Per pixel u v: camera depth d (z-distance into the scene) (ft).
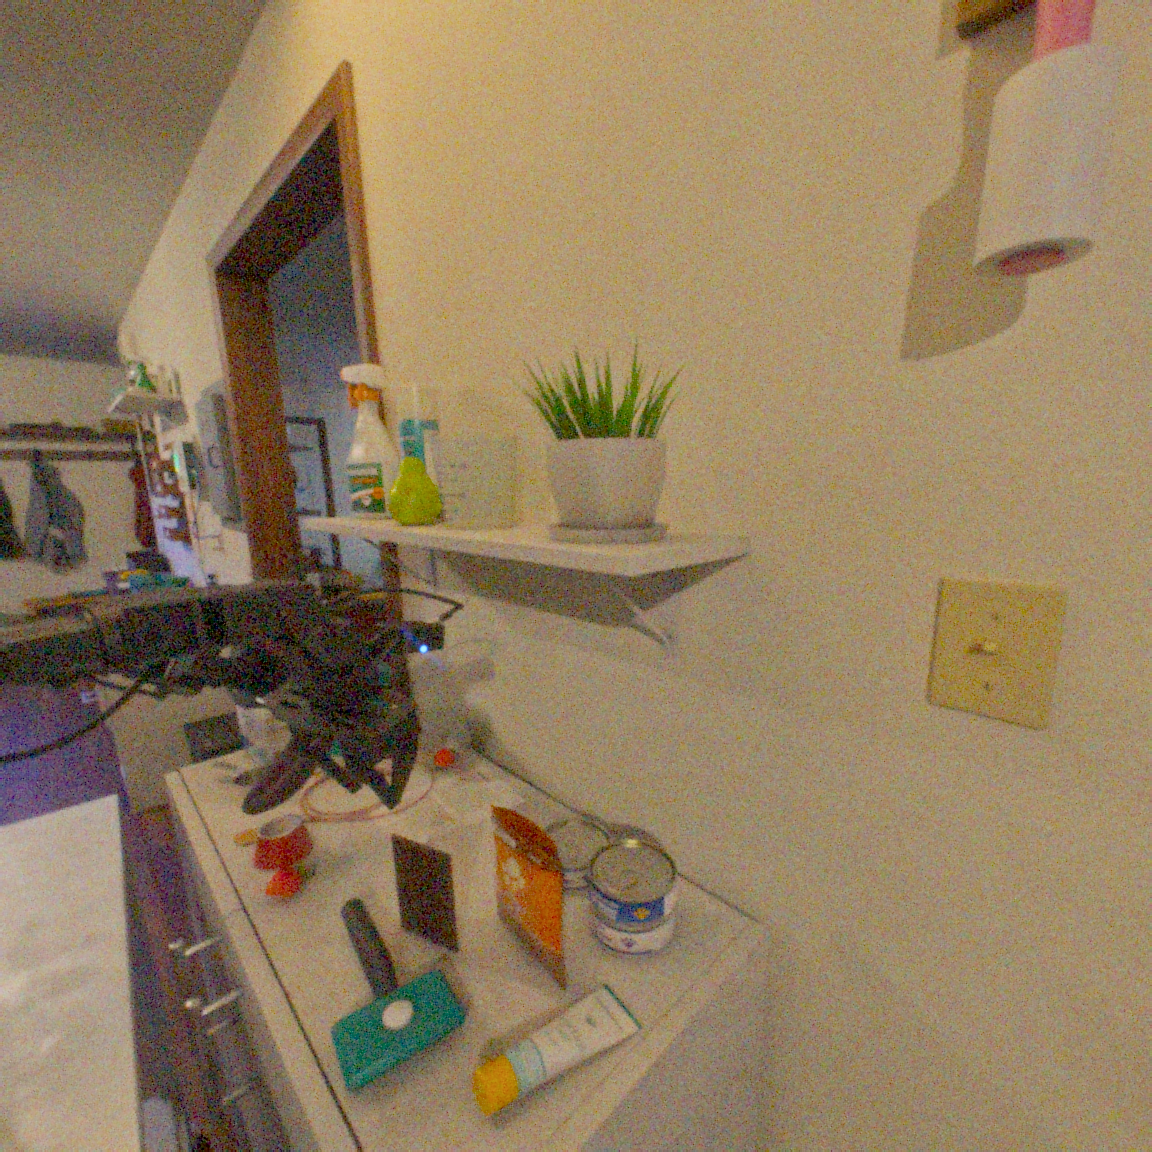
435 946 1.712
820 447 1.482
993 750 1.306
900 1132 1.633
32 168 5.286
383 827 2.311
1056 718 1.211
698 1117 1.579
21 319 9.919
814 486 1.510
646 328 1.825
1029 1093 1.368
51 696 10.468
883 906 1.560
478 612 2.862
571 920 1.805
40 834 2.404
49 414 13.089
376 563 19.117
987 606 1.254
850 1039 1.703
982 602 1.260
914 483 1.336
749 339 1.576
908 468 1.340
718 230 1.591
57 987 1.662
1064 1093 1.314
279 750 2.845
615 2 1.713
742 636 1.749
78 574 13.825
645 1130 1.377
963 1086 1.481
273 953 1.696
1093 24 1.010
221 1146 3.267
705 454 1.740
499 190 2.232
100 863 2.211
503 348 2.373
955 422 1.257
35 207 6.013
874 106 1.272
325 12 3.006
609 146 1.815
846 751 1.565
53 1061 1.447
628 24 1.693
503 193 2.217
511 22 2.039
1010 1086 1.397
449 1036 1.432
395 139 2.713
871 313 1.344
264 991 1.574
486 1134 1.215
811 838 1.688
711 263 1.623
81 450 13.516
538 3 1.933
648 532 1.554
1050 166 0.904
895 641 1.424
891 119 1.252
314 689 1.333
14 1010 1.591
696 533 1.793
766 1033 1.937
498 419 2.478
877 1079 1.659
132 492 14.336
